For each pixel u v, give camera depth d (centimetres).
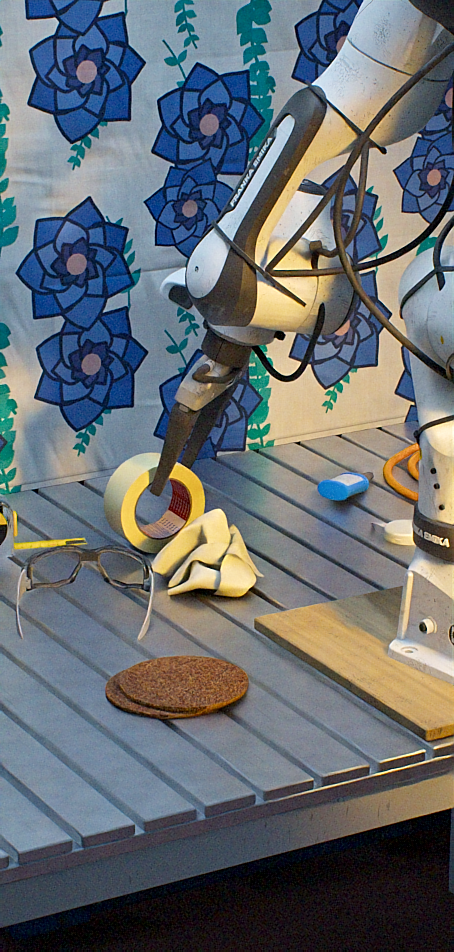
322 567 283.2
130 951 345.8
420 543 254.4
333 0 308.6
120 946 347.1
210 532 276.4
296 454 319.8
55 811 227.1
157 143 302.3
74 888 225.1
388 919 354.2
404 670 253.1
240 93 305.9
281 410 321.9
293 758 238.1
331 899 359.6
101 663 258.1
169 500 305.0
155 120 301.3
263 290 259.9
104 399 308.7
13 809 227.5
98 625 267.4
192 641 265.5
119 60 296.7
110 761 236.7
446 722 241.6
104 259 303.2
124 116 299.1
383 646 258.8
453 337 241.8
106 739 241.2
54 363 303.9
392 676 251.7
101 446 310.4
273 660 258.9
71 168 297.6
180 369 312.8
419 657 253.7
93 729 243.3
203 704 246.2
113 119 298.5
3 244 296.1
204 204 307.9
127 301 306.4
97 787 232.9
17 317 299.7
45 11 290.3
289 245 256.6
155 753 238.3
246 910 356.5
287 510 300.5
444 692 248.1
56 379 304.7
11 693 251.1
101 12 293.8
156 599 274.3
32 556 275.1
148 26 297.3
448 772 242.7
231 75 304.6
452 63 254.6
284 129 256.3
